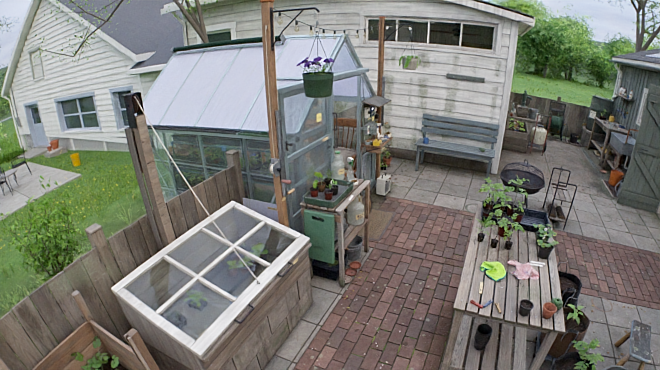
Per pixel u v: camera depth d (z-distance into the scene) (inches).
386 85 214.94
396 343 100.24
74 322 66.61
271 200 138.19
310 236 110.77
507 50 178.62
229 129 118.46
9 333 48.75
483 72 190.21
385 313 111.04
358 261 134.79
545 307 66.56
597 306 113.03
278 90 86.97
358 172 167.80
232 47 134.00
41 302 57.19
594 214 177.31
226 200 118.66
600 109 277.50
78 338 60.73
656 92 151.56
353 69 135.05
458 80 197.98
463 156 221.14
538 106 320.25
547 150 278.96
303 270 102.55
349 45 127.74
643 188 180.25
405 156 235.47
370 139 170.22
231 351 73.92
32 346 54.66
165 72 142.98
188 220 102.52
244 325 77.77
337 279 125.08
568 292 97.55
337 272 122.51
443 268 132.26
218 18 226.19
